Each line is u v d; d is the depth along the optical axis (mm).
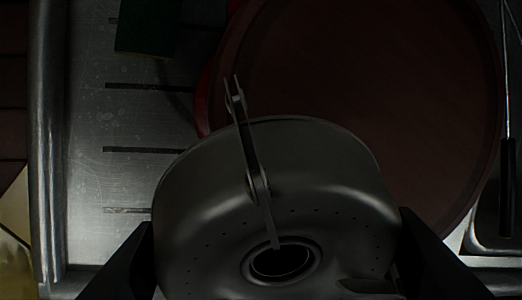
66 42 372
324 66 230
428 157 264
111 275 126
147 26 359
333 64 230
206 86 377
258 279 141
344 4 218
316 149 106
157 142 428
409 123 253
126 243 141
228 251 124
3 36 1051
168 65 400
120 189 439
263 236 122
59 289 432
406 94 245
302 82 231
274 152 105
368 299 515
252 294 147
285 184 100
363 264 132
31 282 509
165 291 133
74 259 457
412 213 132
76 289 435
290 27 218
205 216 107
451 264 107
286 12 214
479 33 237
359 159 112
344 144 113
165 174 126
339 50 228
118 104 406
